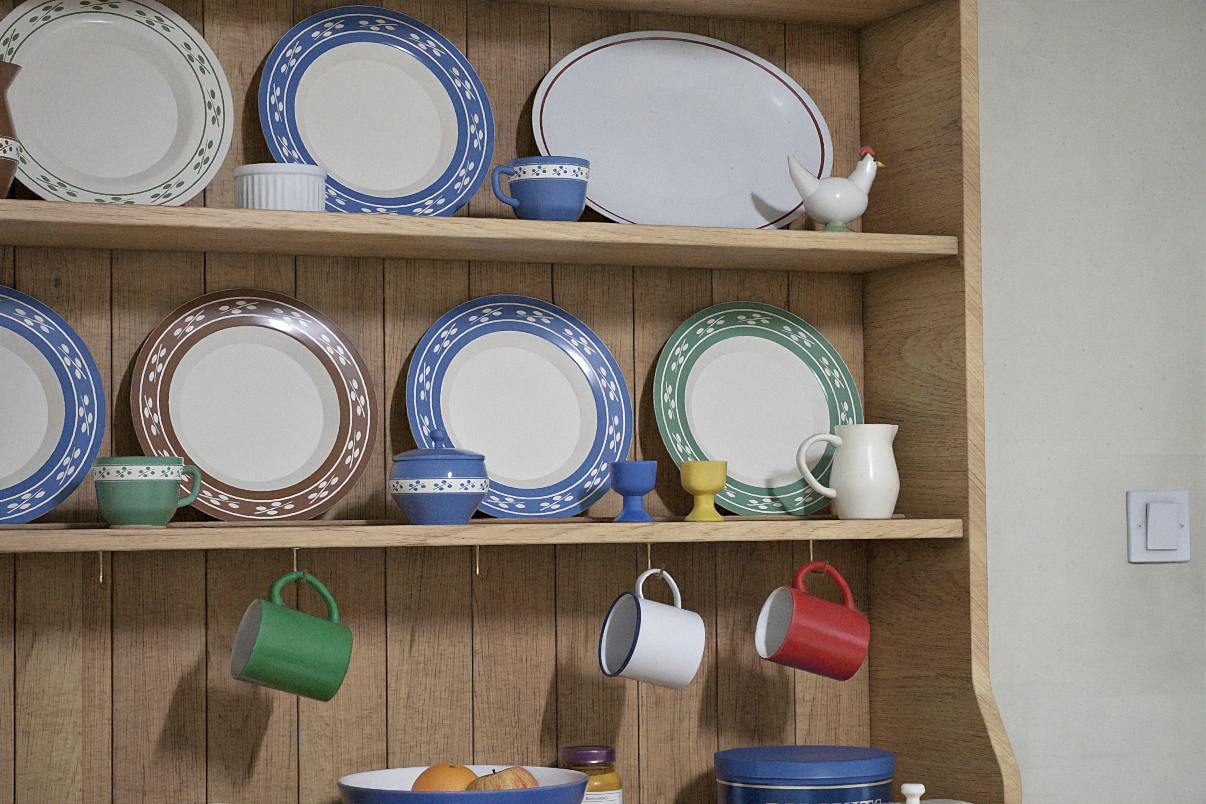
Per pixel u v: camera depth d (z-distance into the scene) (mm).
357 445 2549
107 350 2507
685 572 2744
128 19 2518
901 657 2762
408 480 2437
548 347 2679
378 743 2598
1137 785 3000
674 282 2755
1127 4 3047
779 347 2787
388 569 2611
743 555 2773
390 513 2615
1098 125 3022
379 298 2621
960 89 2656
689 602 2744
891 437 2656
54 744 2469
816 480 2646
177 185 2477
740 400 2759
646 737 2717
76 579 2485
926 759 2711
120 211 2308
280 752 2557
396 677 2609
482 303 2656
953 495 2663
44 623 2470
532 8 2704
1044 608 2961
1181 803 3024
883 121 2808
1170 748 3021
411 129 2618
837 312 2833
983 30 2965
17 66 2321
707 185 2736
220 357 2545
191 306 2531
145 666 2507
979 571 2634
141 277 2524
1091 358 3003
